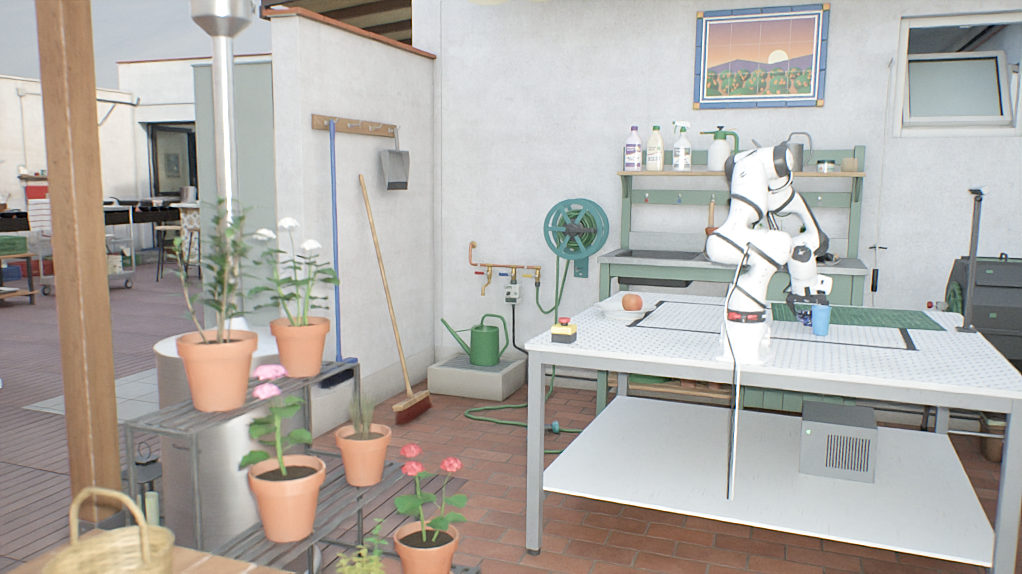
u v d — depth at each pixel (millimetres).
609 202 4480
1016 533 2049
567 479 2683
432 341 4971
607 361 2430
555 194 4589
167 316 6968
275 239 3662
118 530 1234
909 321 2955
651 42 4281
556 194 4587
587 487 2615
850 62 3944
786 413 4235
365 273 4137
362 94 4006
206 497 2207
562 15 4438
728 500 2519
